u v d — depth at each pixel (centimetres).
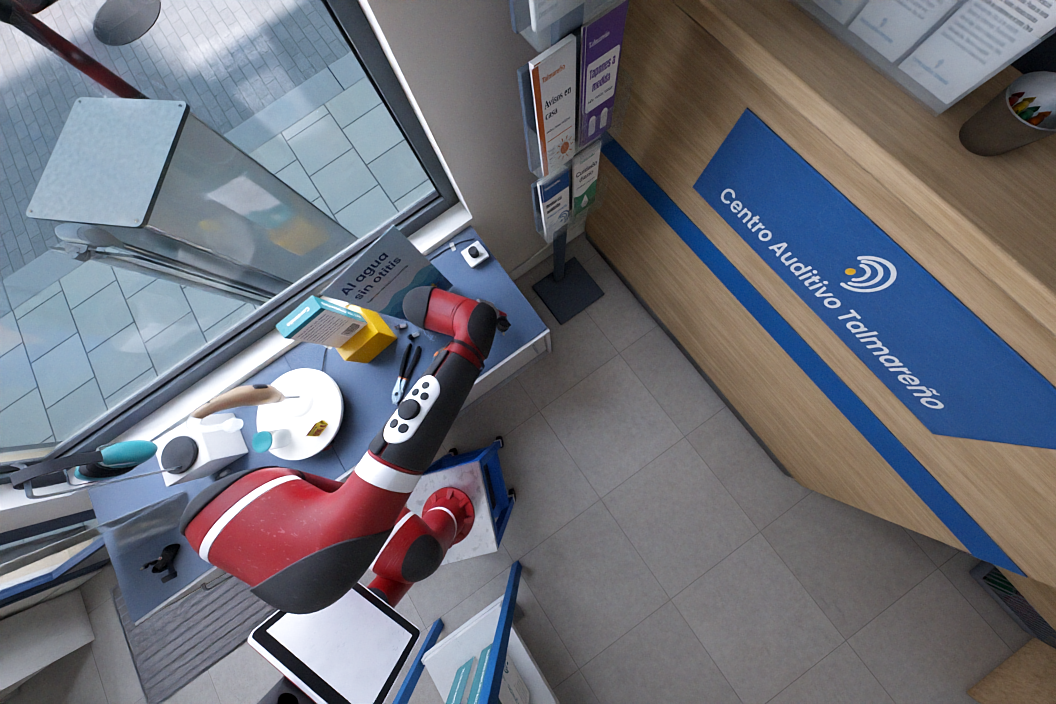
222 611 138.1
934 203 37.2
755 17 43.2
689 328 117.3
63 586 135.5
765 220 62.3
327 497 32.4
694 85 58.0
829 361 70.8
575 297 148.1
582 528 131.9
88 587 145.4
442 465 120.1
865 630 117.4
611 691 120.9
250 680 132.5
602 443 137.3
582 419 139.8
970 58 35.0
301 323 64.6
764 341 85.5
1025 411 45.5
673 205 82.6
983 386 48.0
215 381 90.7
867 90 39.9
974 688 111.3
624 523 130.9
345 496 30.9
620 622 124.7
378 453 33.1
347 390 88.9
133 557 85.7
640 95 70.1
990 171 36.7
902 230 45.0
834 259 55.4
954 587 117.4
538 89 47.0
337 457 85.7
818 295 62.5
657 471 133.4
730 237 73.1
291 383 85.0
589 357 144.5
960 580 117.7
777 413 101.9
